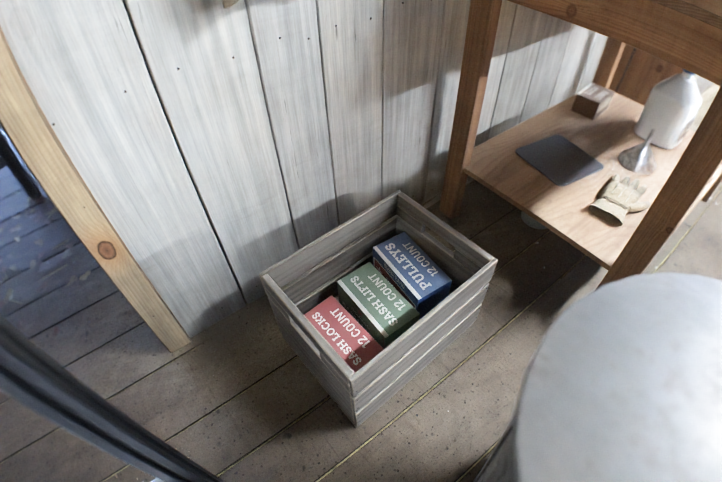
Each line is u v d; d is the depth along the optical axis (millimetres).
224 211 885
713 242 1277
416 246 1047
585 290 1154
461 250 934
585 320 415
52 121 561
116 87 596
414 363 901
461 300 860
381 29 856
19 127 520
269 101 792
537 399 362
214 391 959
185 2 586
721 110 588
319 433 895
